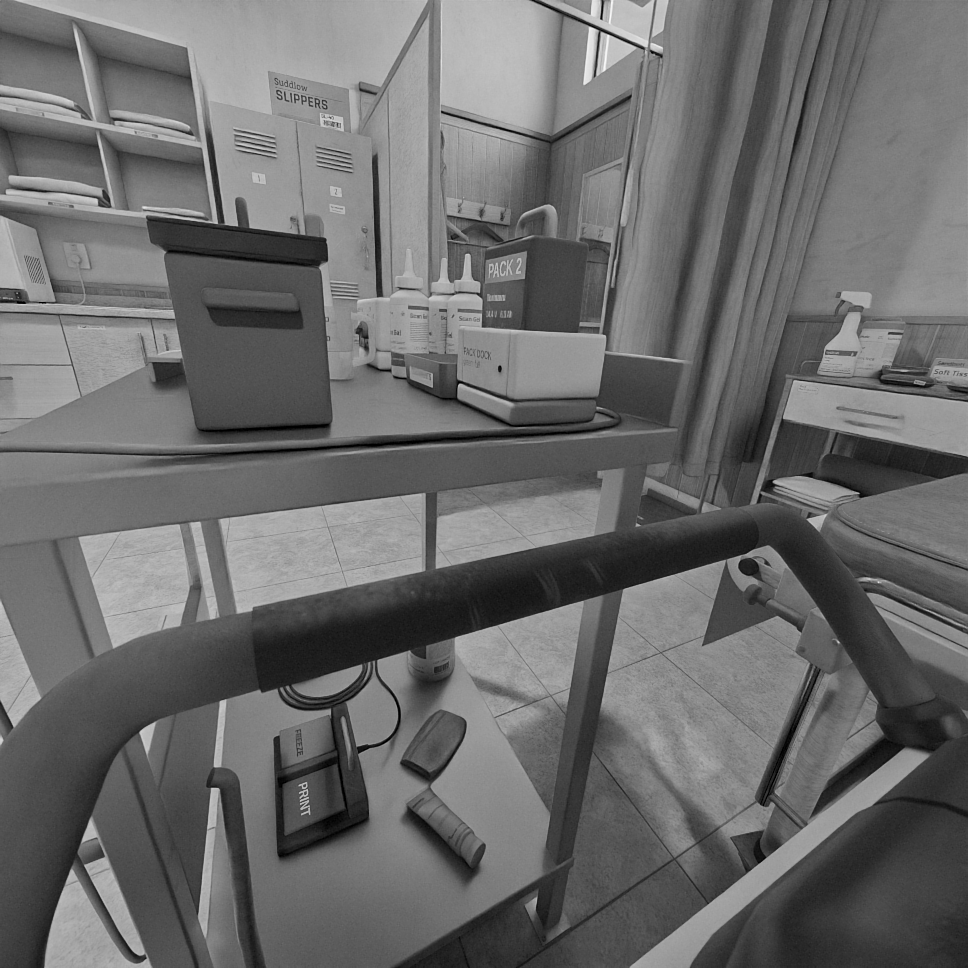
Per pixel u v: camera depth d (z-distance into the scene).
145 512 0.233
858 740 1.039
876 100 1.454
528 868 0.616
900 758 0.221
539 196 3.058
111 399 0.388
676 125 1.234
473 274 3.036
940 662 0.439
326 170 2.100
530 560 0.182
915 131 1.379
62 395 1.927
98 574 1.516
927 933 0.064
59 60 1.912
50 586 0.238
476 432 0.322
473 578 0.168
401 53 1.739
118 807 0.298
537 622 1.392
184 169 2.206
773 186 1.425
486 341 0.386
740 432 1.775
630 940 0.676
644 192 1.312
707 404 1.626
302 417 0.324
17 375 1.841
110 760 0.121
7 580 0.228
